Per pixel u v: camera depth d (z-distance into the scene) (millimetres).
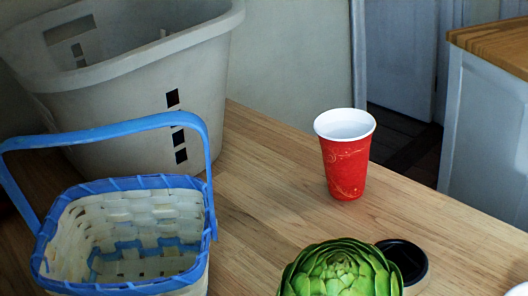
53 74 500
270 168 706
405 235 547
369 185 640
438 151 2197
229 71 1205
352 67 1548
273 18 1243
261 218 611
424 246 526
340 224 581
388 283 348
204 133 387
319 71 1447
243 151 755
